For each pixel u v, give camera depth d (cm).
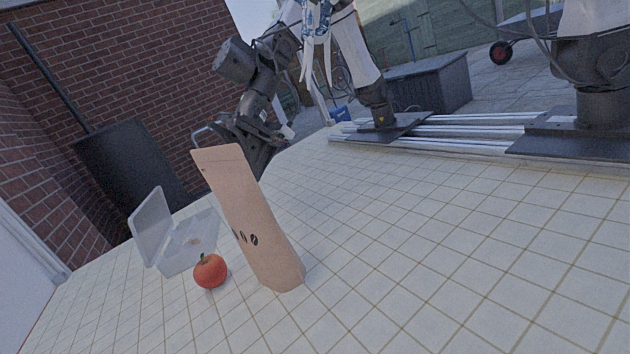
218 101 373.0
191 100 356.7
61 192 171.5
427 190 53.2
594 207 35.7
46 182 161.4
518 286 30.7
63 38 288.4
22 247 79.6
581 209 36.2
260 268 44.5
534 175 45.3
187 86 351.9
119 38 311.0
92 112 309.4
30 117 279.6
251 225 39.9
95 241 175.4
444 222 43.9
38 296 74.2
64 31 288.0
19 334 62.3
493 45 397.9
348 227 52.6
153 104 336.8
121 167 213.5
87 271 84.8
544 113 52.2
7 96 258.9
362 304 36.5
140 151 222.1
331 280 42.4
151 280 64.2
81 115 295.6
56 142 298.4
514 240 36.0
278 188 83.7
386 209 52.9
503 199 43.3
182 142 359.1
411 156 68.2
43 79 285.8
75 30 292.0
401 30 719.3
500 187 45.9
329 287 41.3
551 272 30.6
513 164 49.9
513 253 34.5
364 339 32.2
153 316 51.8
